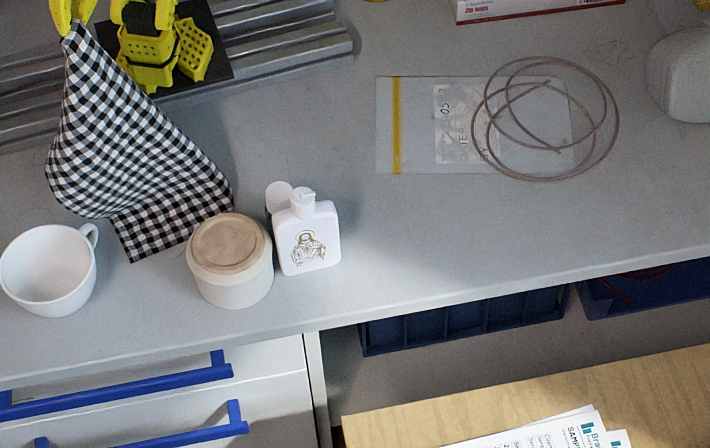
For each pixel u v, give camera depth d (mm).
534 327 1589
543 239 1171
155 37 1130
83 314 1117
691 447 1199
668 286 1624
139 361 1104
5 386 1087
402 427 1210
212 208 1180
